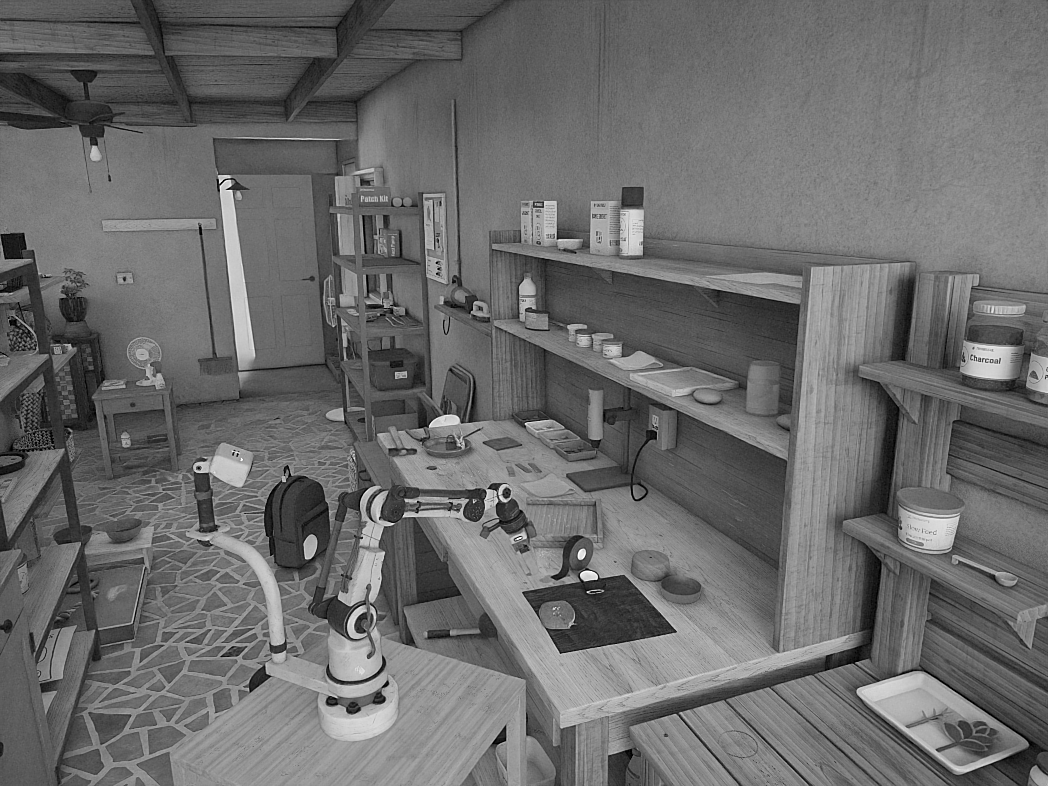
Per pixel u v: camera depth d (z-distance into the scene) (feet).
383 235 18.520
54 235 20.390
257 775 4.086
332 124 22.272
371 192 15.655
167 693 9.321
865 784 3.960
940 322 4.249
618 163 7.989
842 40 5.012
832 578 5.001
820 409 4.625
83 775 8.002
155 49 10.654
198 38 11.140
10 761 5.992
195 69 15.270
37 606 8.053
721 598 5.674
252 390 24.096
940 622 4.737
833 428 4.699
